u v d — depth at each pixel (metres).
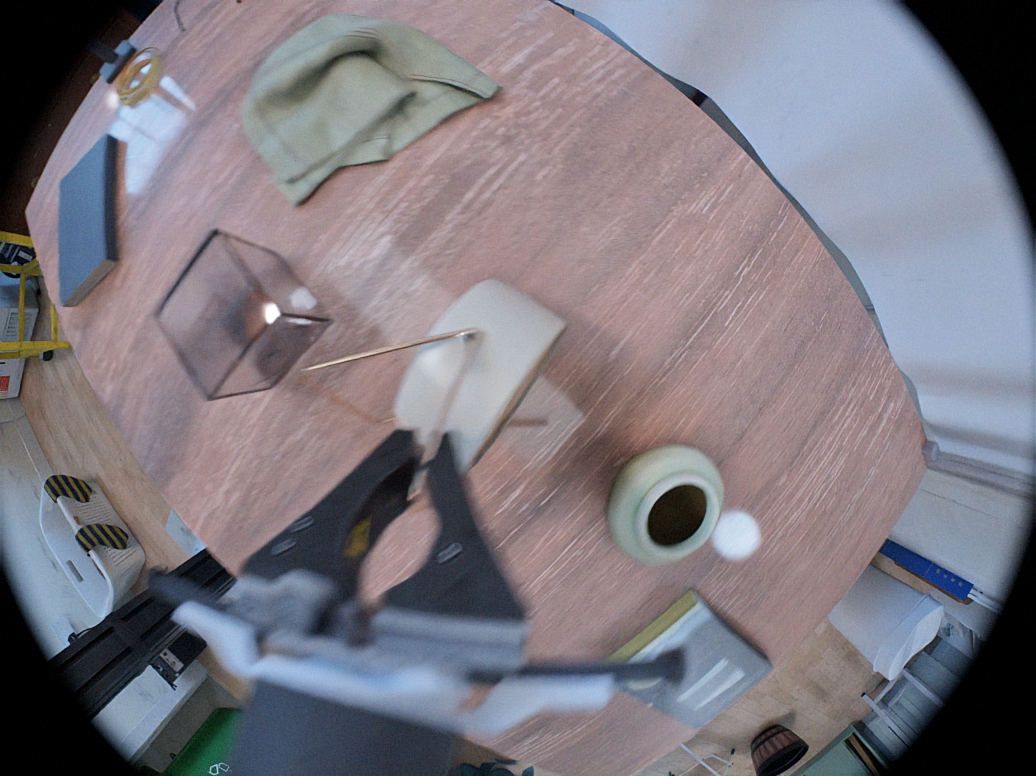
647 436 0.273
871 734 1.143
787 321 0.269
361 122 0.242
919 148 0.124
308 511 0.114
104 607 0.820
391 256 0.260
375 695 0.060
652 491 0.209
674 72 0.245
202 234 0.254
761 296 0.267
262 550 0.098
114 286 0.254
